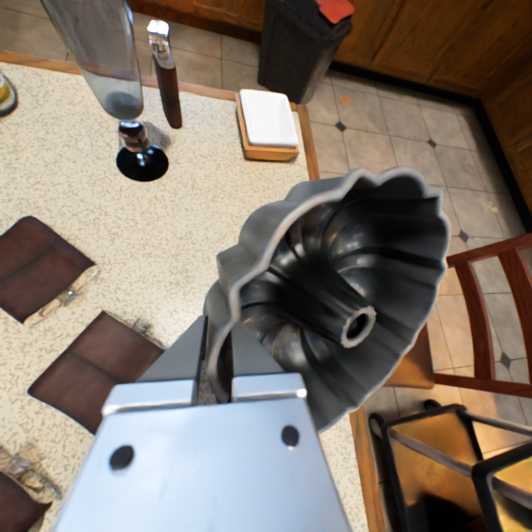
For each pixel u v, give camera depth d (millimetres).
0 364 258
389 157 1672
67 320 286
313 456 70
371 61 1695
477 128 2094
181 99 430
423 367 691
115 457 63
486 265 1591
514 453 649
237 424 77
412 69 1766
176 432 72
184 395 90
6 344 265
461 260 717
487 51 1681
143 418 75
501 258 641
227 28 1582
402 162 1692
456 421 1020
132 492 58
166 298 322
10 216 304
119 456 63
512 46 1662
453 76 1835
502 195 1883
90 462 63
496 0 1418
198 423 75
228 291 127
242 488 61
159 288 323
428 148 1821
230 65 1544
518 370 1390
